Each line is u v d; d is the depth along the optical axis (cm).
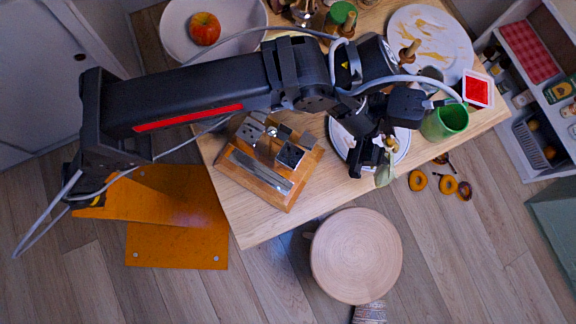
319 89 33.2
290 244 135.8
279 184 64.7
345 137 70.4
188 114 32.0
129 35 147.7
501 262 140.0
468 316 132.0
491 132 158.9
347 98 37.7
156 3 164.3
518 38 134.2
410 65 76.1
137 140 38.4
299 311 128.3
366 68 34.5
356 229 95.4
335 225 95.3
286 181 59.9
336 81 35.7
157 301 124.7
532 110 157.5
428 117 68.5
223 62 32.1
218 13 74.1
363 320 116.4
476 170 152.1
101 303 122.1
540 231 144.2
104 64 102.4
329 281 90.6
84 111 29.3
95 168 35.8
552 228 134.1
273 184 64.6
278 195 62.9
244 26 74.1
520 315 133.5
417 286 134.5
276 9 76.4
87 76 30.2
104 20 105.6
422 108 37.1
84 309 120.8
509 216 146.8
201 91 31.1
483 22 167.0
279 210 65.7
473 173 151.5
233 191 66.0
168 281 127.4
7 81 91.6
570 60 128.6
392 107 38.4
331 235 94.4
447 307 132.6
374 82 30.4
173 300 125.4
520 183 152.3
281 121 71.1
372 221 96.4
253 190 65.0
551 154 145.1
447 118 71.8
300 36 32.9
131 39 149.5
